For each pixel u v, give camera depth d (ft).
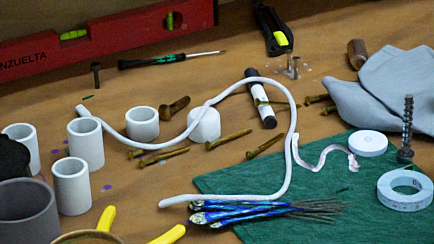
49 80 5.394
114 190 4.653
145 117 4.998
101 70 5.457
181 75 5.397
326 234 4.354
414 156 4.790
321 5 5.946
